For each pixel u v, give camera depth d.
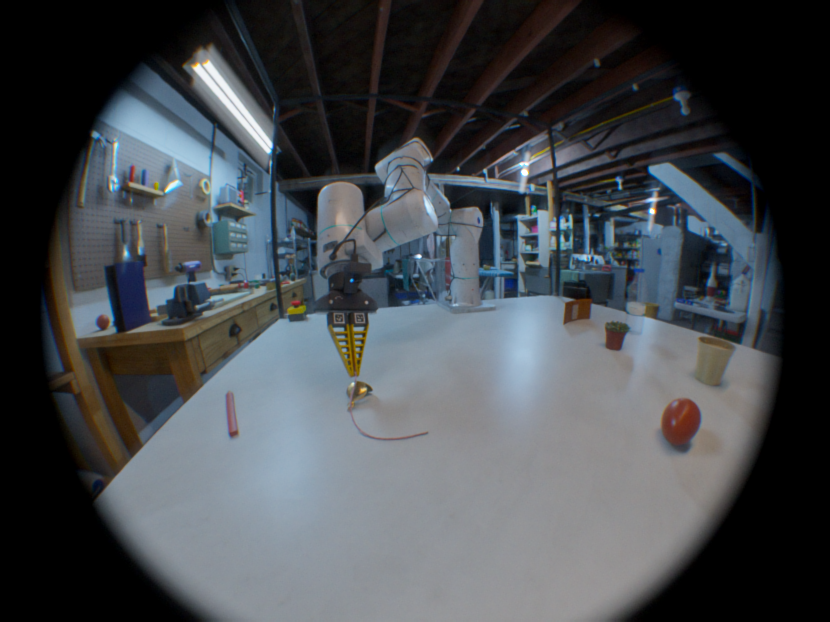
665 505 0.137
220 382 0.459
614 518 0.150
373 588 0.125
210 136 1.260
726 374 0.304
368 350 0.655
